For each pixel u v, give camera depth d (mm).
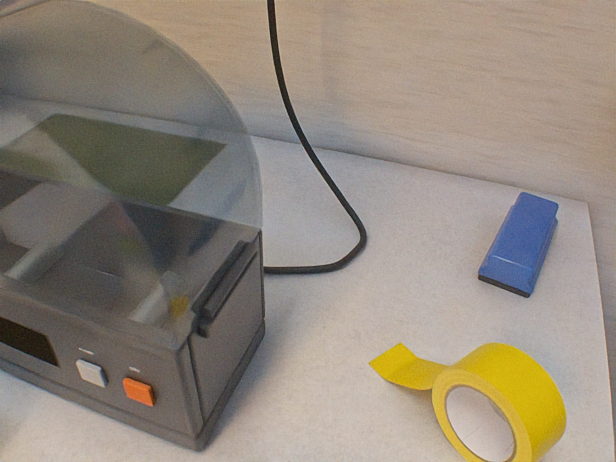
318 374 387
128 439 338
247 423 352
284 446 339
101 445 333
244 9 593
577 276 477
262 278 372
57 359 320
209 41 631
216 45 631
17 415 346
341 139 648
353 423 354
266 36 603
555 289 462
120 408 331
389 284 465
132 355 282
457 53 542
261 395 371
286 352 403
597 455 329
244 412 359
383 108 606
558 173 576
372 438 345
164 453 331
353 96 610
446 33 534
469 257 497
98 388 322
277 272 467
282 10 579
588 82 510
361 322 429
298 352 403
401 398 371
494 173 604
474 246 510
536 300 451
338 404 366
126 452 330
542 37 502
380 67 580
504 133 573
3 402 353
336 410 362
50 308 288
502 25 510
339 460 331
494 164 598
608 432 343
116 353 287
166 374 281
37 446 328
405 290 460
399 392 375
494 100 556
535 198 518
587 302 449
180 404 296
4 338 332
